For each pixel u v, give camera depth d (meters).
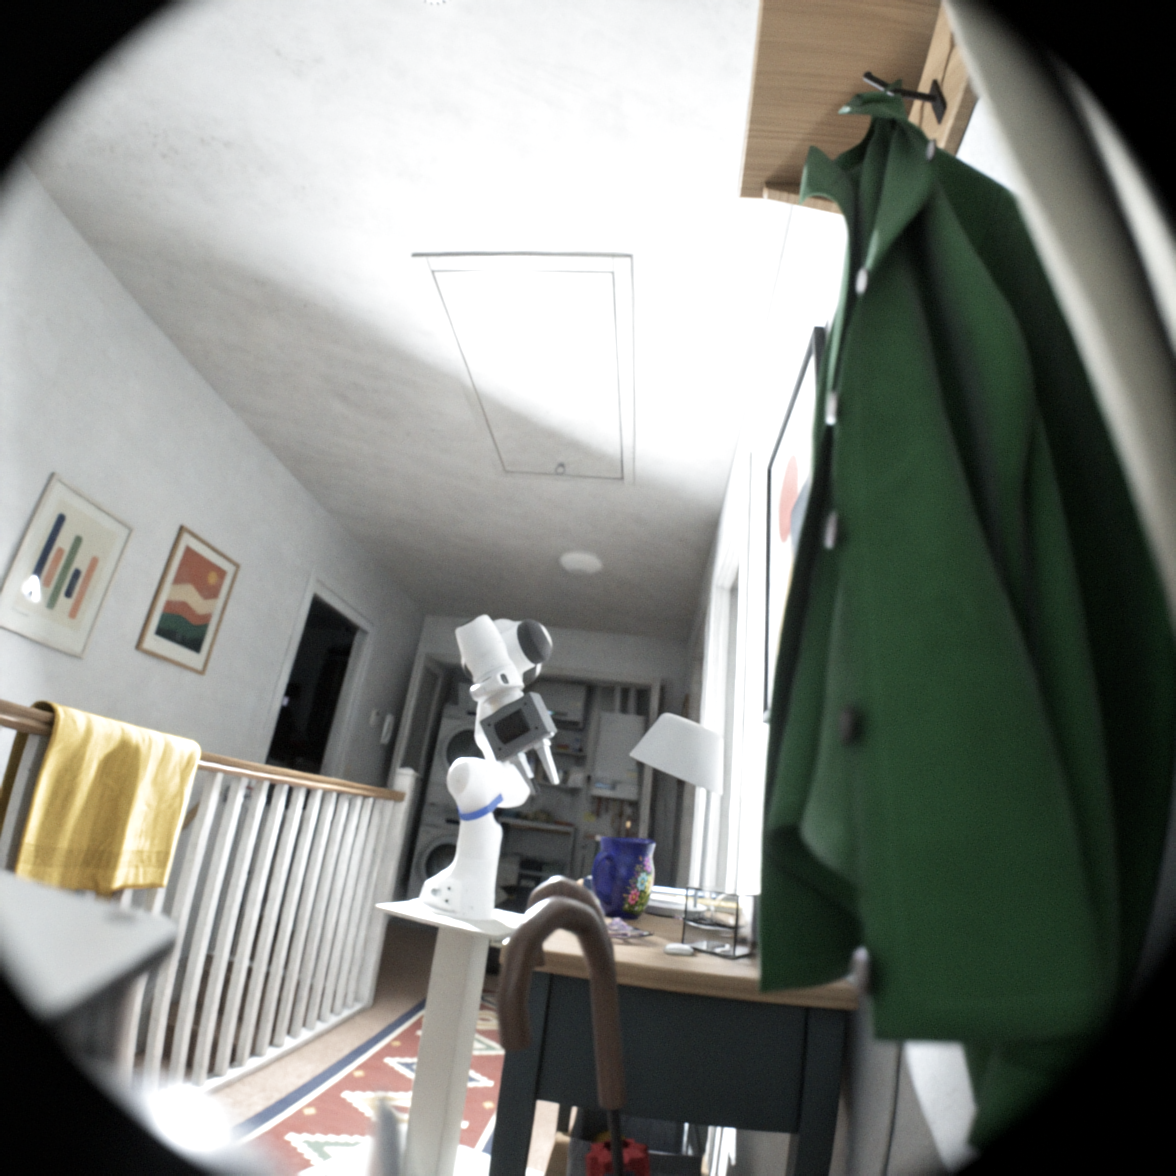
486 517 3.488
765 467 1.728
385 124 1.457
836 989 0.604
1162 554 0.160
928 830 0.236
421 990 2.931
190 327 2.261
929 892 0.227
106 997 0.134
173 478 2.461
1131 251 0.176
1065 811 0.223
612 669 5.107
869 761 0.264
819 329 1.116
